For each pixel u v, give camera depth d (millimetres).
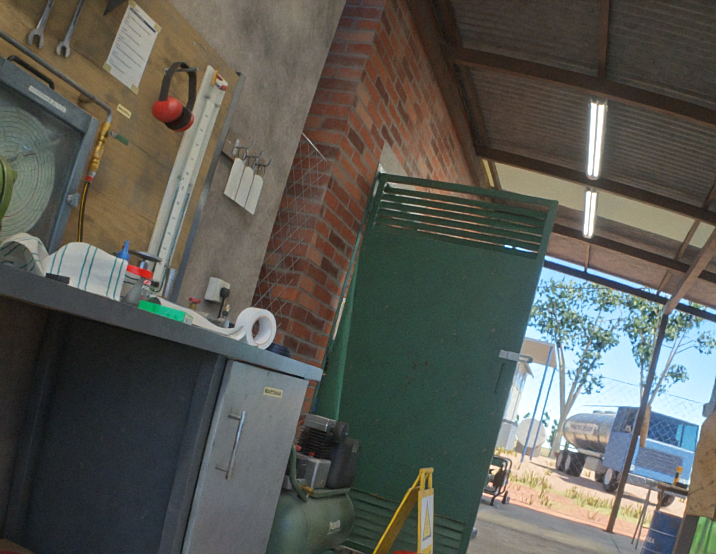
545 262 8466
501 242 3467
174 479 1542
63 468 1660
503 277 3451
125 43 1571
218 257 2410
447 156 4887
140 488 1606
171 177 1945
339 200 3290
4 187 919
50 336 1634
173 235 2042
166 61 1750
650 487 7341
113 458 1625
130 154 1748
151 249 1958
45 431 1676
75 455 1652
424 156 4370
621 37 3397
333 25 2662
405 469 3567
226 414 1596
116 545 1620
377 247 3666
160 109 1690
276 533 2400
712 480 3551
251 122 2333
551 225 3388
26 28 1262
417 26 3535
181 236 2104
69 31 1369
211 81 1955
